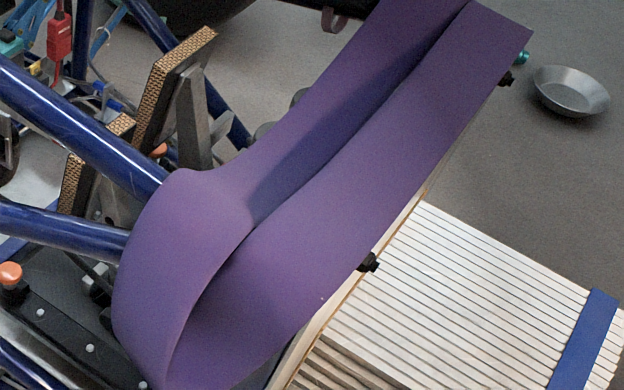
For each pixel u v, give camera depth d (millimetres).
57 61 949
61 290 763
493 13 533
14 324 807
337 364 531
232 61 1283
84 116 412
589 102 1234
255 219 430
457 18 528
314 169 556
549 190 1112
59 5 876
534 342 517
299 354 486
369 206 410
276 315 383
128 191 411
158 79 627
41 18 1115
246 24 1356
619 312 536
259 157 550
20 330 802
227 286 397
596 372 505
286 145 563
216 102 841
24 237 476
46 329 733
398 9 553
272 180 538
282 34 1340
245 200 486
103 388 761
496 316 529
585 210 1088
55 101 414
